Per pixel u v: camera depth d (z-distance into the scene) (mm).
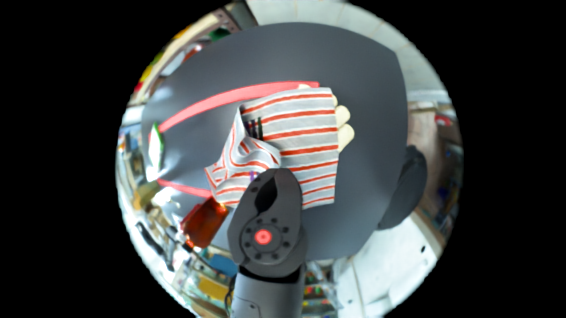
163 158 289
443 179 974
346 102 207
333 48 153
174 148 269
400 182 340
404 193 357
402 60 140
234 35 132
